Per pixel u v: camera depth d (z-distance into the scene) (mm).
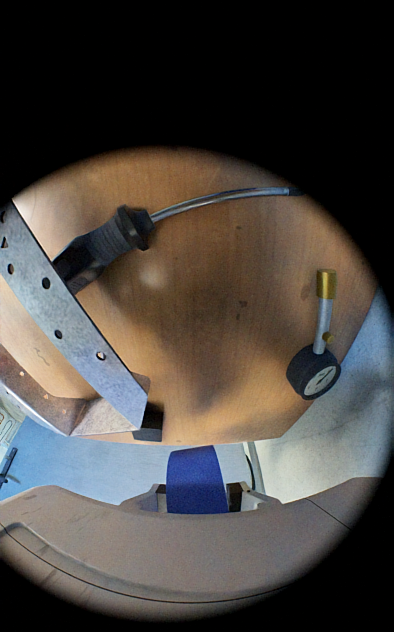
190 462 96
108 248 58
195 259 77
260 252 65
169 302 100
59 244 66
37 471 383
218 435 240
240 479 339
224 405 180
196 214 55
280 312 92
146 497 78
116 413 144
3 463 386
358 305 61
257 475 330
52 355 141
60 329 55
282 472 236
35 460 414
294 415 191
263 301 90
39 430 518
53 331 56
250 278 80
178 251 74
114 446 460
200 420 207
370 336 68
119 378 73
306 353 105
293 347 112
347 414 107
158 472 388
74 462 418
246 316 101
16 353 140
